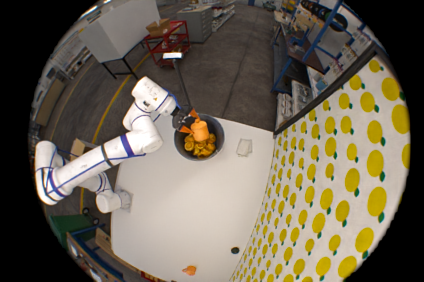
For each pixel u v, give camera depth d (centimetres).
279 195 66.1
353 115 25.0
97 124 177.5
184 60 221.5
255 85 204.1
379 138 13.6
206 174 92.4
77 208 121.1
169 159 94.6
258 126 181.5
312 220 31.8
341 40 62.2
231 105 190.1
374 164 14.4
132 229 74.5
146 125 42.0
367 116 18.5
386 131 11.1
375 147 14.9
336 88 32.9
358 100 22.0
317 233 25.7
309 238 27.8
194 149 86.5
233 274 63.5
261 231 66.7
